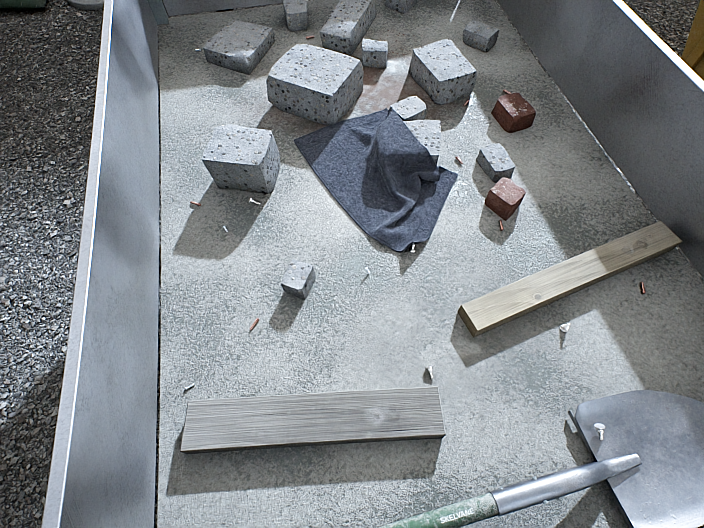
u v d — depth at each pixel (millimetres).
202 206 1266
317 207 1262
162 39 1690
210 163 1190
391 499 874
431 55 1474
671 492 863
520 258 1167
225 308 1095
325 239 1203
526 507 802
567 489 806
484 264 1158
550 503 871
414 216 1236
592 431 923
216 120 1456
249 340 1050
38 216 2178
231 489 885
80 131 2489
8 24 3018
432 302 1100
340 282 1131
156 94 1491
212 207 1264
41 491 1549
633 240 1138
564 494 809
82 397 692
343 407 921
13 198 2235
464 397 976
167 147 1391
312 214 1249
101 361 769
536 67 1589
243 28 1636
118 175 1012
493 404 968
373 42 1568
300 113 1450
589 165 1339
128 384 852
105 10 1225
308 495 878
